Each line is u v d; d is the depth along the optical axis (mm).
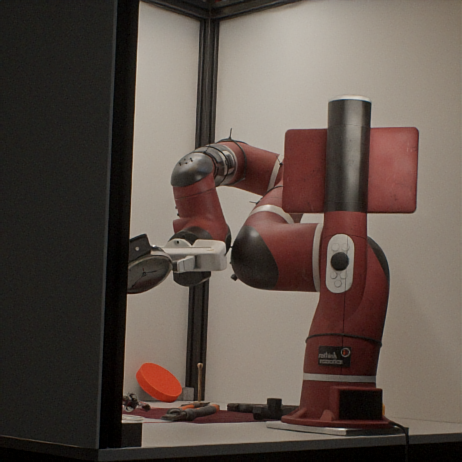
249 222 2196
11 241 1655
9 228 1660
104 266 1499
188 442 1658
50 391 1570
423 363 2503
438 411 2470
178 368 2982
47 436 1571
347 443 1885
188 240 2034
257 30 2918
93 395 1501
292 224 2128
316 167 2074
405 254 2551
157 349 2926
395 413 2552
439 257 2485
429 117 2520
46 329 1583
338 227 2003
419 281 2521
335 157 2014
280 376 2809
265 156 2476
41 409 1583
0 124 1689
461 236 2447
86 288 1522
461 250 2445
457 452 2169
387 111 2605
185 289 2996
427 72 2529
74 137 1555
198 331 2978
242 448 1699
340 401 1950
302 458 1816
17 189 1649
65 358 1548
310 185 2077
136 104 2861
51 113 1596
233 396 2923
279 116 2849
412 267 2536
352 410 1960
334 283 1993
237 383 2915
